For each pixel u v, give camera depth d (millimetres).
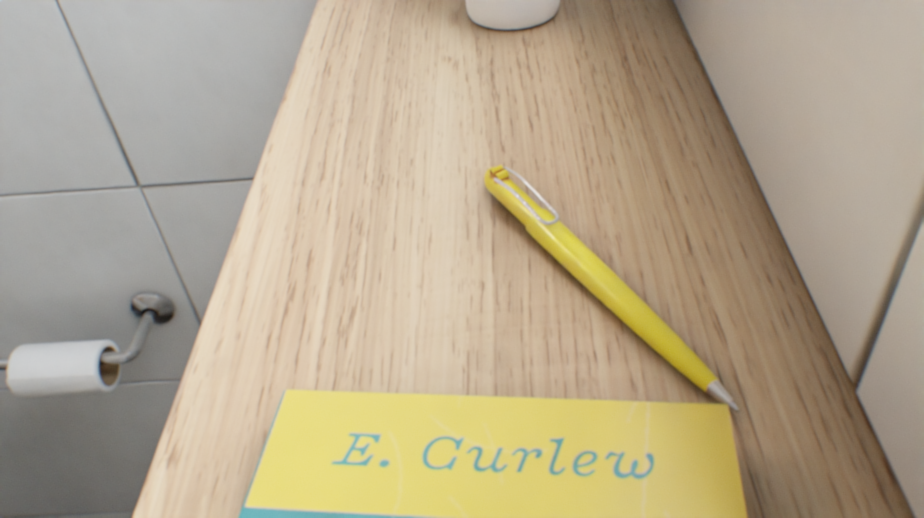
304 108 388
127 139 759
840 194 233
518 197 295
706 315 262
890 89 199
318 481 203
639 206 309
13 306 911
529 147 346
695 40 395
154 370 987
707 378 234
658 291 272
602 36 421
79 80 717
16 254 858
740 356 248
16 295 899
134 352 852
